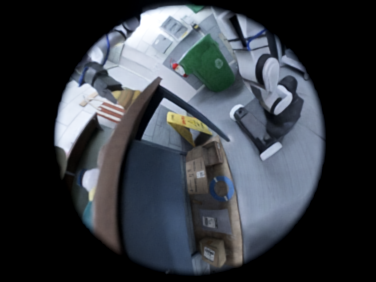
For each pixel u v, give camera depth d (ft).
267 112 1.441
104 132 1.413
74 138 0.532
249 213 1.300
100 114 1.330
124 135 0.309
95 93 1.319
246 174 1.902
